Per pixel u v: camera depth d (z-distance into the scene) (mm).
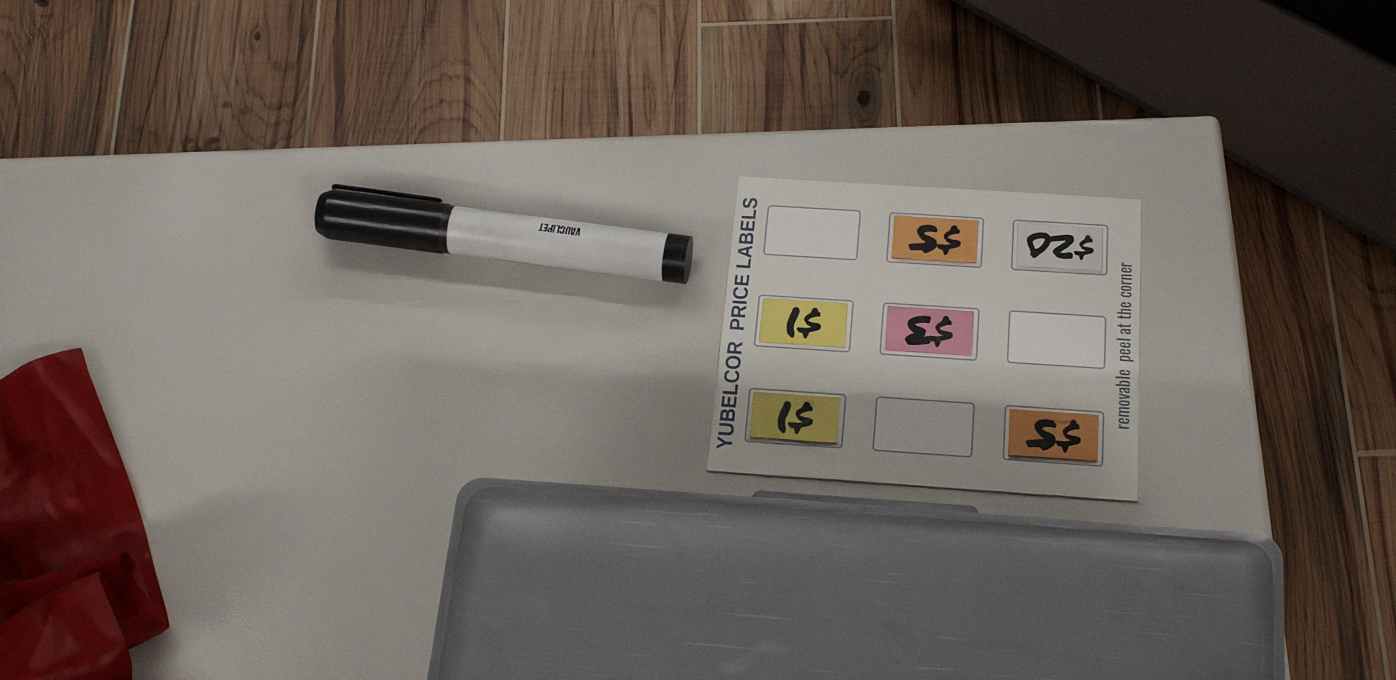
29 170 810
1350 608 1468
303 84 1707
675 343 762
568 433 749
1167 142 786
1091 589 627
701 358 759
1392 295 1569
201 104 1705
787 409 746
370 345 769
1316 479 1510
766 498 652
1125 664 616
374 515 740
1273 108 1440
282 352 770
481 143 804
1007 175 784
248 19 1738
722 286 771
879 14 1704
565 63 1701
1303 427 1528
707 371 756
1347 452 1518
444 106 1690
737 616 629
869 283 767
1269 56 1399
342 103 1697
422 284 778
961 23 1696
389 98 1696
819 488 734
